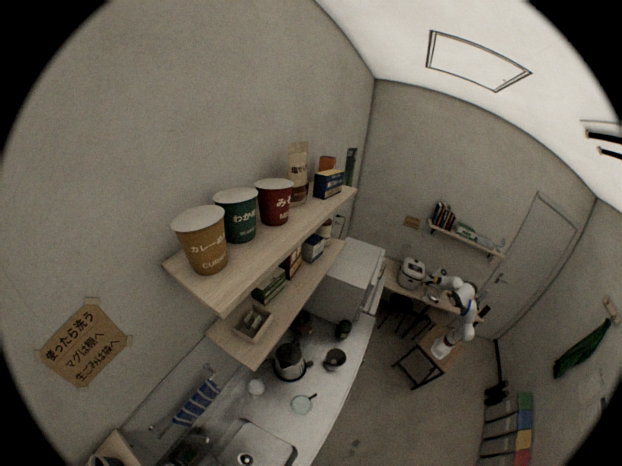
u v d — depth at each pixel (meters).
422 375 1.523
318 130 0.701
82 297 0.140
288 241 0.413
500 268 1.350
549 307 0.914
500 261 1.331
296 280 0.727
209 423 0.539
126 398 0.206
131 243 0.234
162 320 0.337
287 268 0.685
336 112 0.772
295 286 0.701
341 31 0.439
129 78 0.093
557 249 0.838
